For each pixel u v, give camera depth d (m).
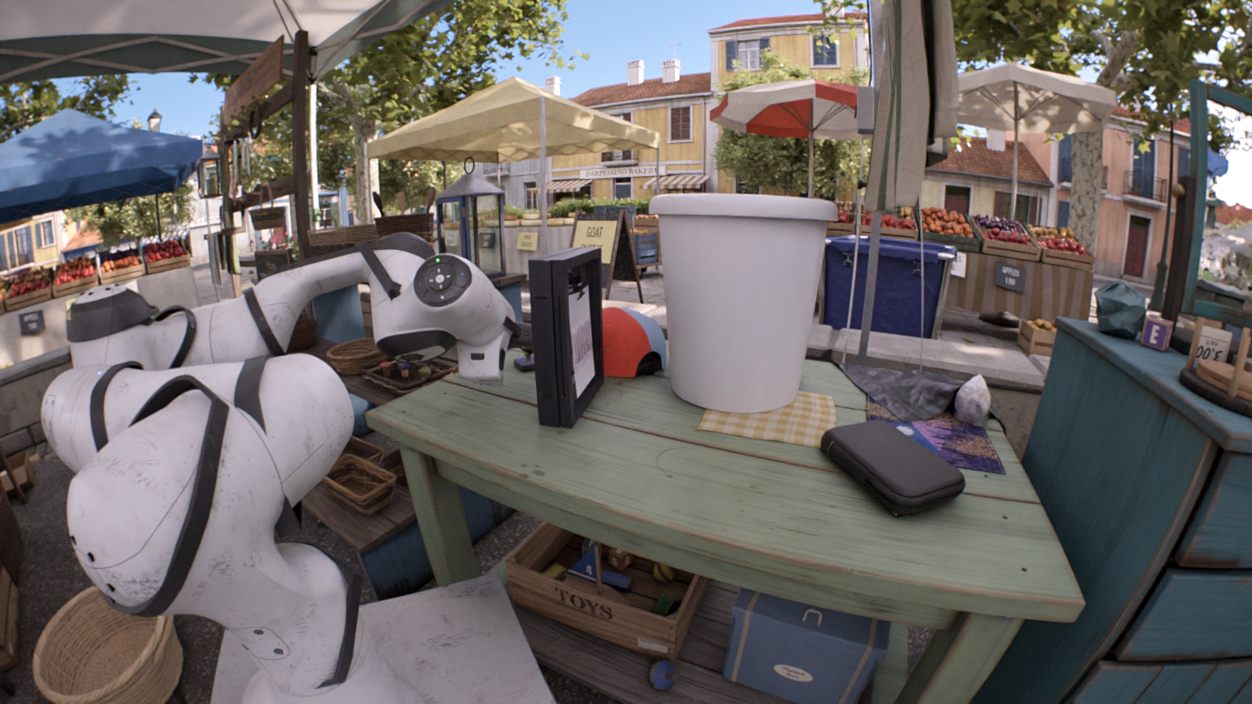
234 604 0.190
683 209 0.613
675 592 0.887
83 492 0.119
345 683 0.269
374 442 1.866
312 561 0.284
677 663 0.722
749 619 0.616
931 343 1.623
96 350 0.267
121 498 0.131
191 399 0.207
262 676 0.278
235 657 0.361
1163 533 0.231
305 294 0.517
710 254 0.626
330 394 0.309
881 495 0.444
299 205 1.585
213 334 0.403
